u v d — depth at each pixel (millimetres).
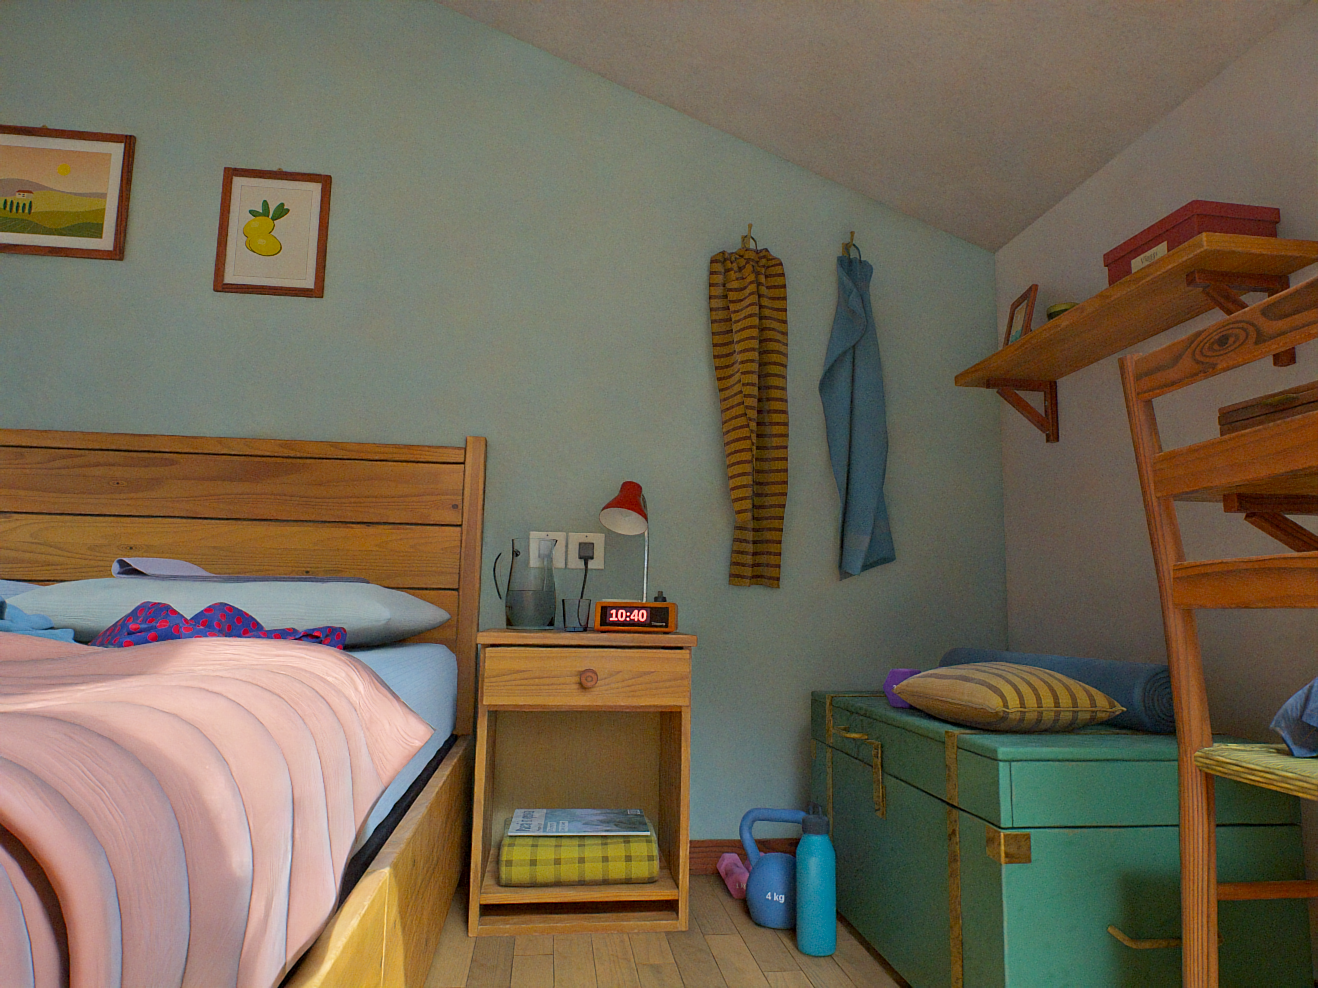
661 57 2010
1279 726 886
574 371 2059
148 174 1992
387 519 1912
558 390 2048
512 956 1465
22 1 2008
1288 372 1328
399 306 2026
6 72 1982
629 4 1884
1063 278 1931
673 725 1746
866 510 1987
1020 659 1579
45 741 341
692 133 2178
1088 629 1798
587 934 1569
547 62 2154
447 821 1426
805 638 2046
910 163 2028
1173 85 1548
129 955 329
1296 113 1330
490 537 1983
